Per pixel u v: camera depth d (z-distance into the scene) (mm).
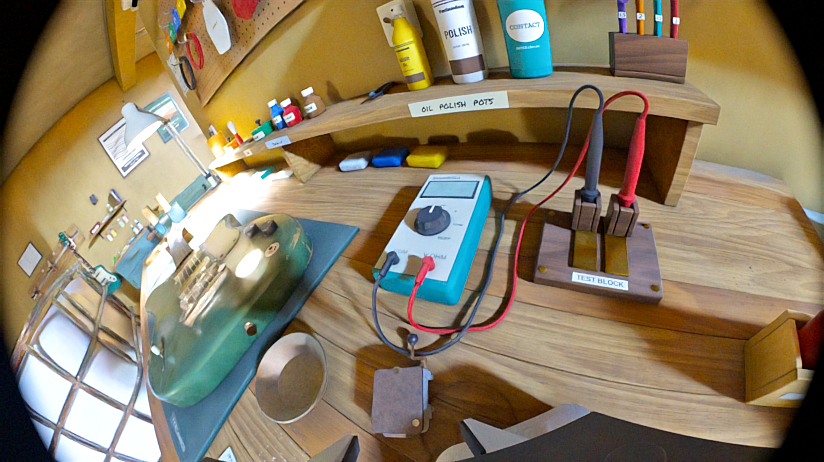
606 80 179
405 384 158
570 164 305
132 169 1684
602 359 140
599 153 160
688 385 93
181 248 422
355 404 177
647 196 219
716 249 140
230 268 295
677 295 139
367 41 368
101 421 272
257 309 240
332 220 389
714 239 146
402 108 286
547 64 211
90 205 1292
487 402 151
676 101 125
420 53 284
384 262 218
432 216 239
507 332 184
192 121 2218
